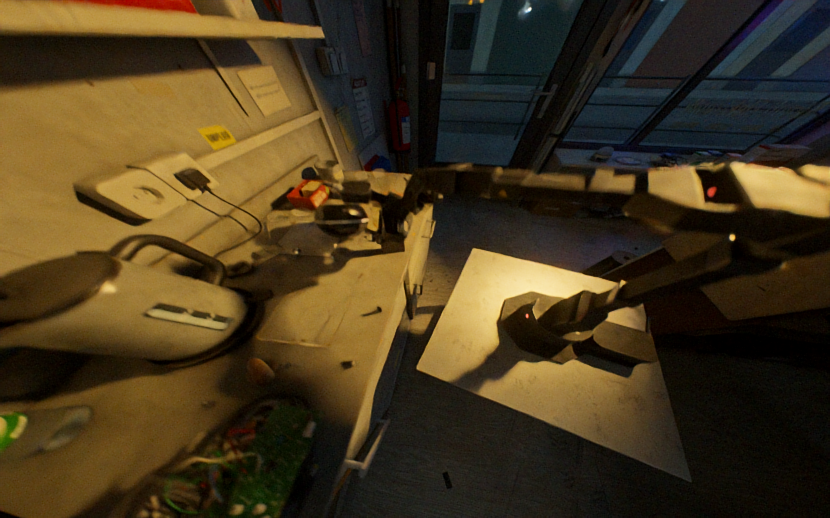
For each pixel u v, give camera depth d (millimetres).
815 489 775
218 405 295
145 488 187
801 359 883
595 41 1117
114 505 231
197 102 424
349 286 439
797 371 1054
